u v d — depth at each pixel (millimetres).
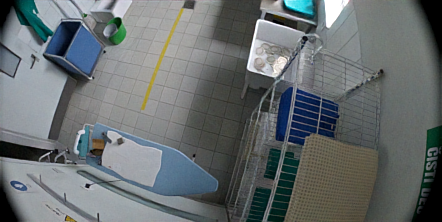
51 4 1709
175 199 1964
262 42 2124
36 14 1519
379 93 716
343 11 1218
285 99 1045
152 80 2603
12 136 1459
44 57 1940
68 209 771
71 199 913
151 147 1538
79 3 2254
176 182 1478
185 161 1517
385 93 688
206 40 2741
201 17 2838
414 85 487
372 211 557
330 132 1011
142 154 1524
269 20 2604
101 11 2543
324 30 1596
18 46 1290
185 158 1522
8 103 1321
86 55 2254
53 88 2110
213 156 2384
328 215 531
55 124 2287
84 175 1481
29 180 774
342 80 1153
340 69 1204
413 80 495
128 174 1483
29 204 551
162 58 2677
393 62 639
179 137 2434
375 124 682
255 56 2082
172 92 2565
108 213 995
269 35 2018
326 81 1416
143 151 1530
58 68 2112
